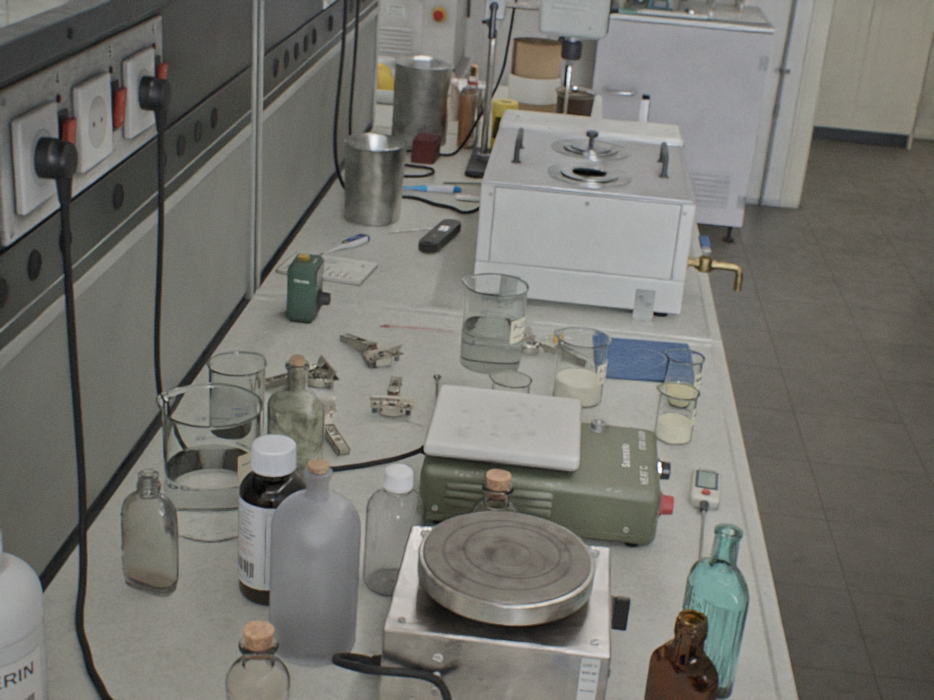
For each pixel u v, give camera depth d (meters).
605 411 1.820
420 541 1.290
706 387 1.922
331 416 1.733
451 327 2.060
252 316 2.039
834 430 3.931
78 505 1.307
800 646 2.897
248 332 1.980
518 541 1.238
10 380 1.203
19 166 1.134
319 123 2.548
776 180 6.079
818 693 2.747
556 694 1.162
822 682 2.783
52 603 1.312
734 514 1.582
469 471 1.470
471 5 5.908
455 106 3.310
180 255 1.704
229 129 1.865
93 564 1.381
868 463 3.747
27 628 1.013
